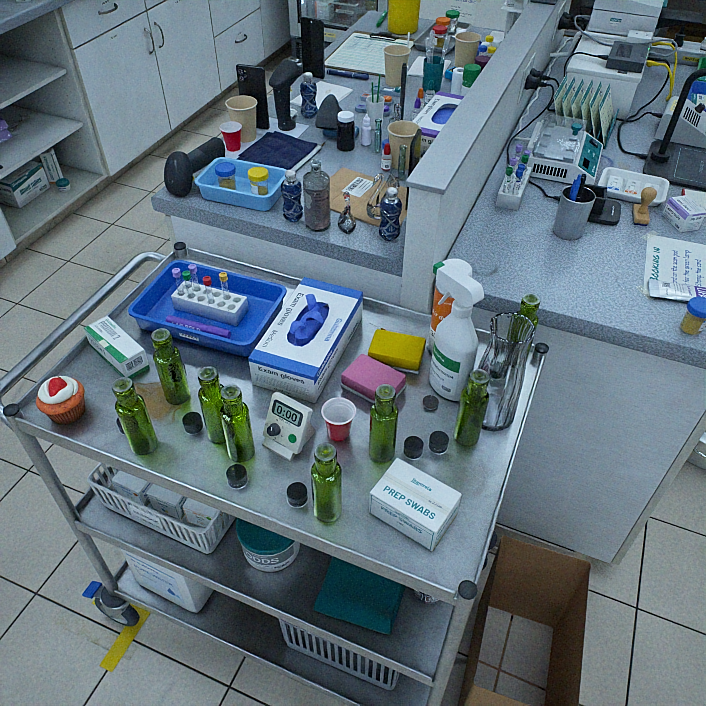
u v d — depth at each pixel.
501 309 1.277
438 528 0.895
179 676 1.620
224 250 1.528
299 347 1.121
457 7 3.489
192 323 1.228
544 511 1.679
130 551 1.296
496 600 1.713
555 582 1.557
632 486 1.486
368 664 1.326
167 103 3.284
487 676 1.623
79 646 1.670
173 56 3.226
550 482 1.592
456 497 0.929
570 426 1.437
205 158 1.529
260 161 1.603
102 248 2.852
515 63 1.500
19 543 1.869
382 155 1.573
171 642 1.677
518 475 1.623
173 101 3.324
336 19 4.037
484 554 0.908
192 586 1.418
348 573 1.245
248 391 1.140
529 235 1.403
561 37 2.188
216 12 3.449
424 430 1.081
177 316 1.272
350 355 1.203
